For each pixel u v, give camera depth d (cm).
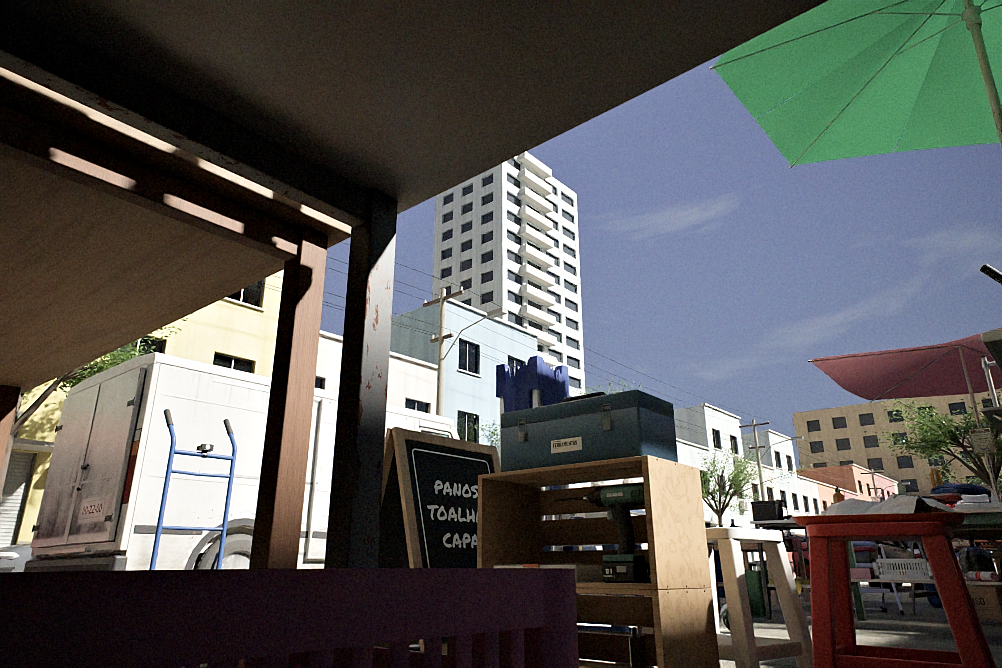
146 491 471.5
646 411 174.8
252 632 21.5
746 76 281.9
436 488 218.6
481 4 50.2
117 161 67.0
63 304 106.2
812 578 162.9
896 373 685.5
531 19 51.5
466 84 58.3
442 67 56.3
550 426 188.0
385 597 25.6
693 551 168.4
